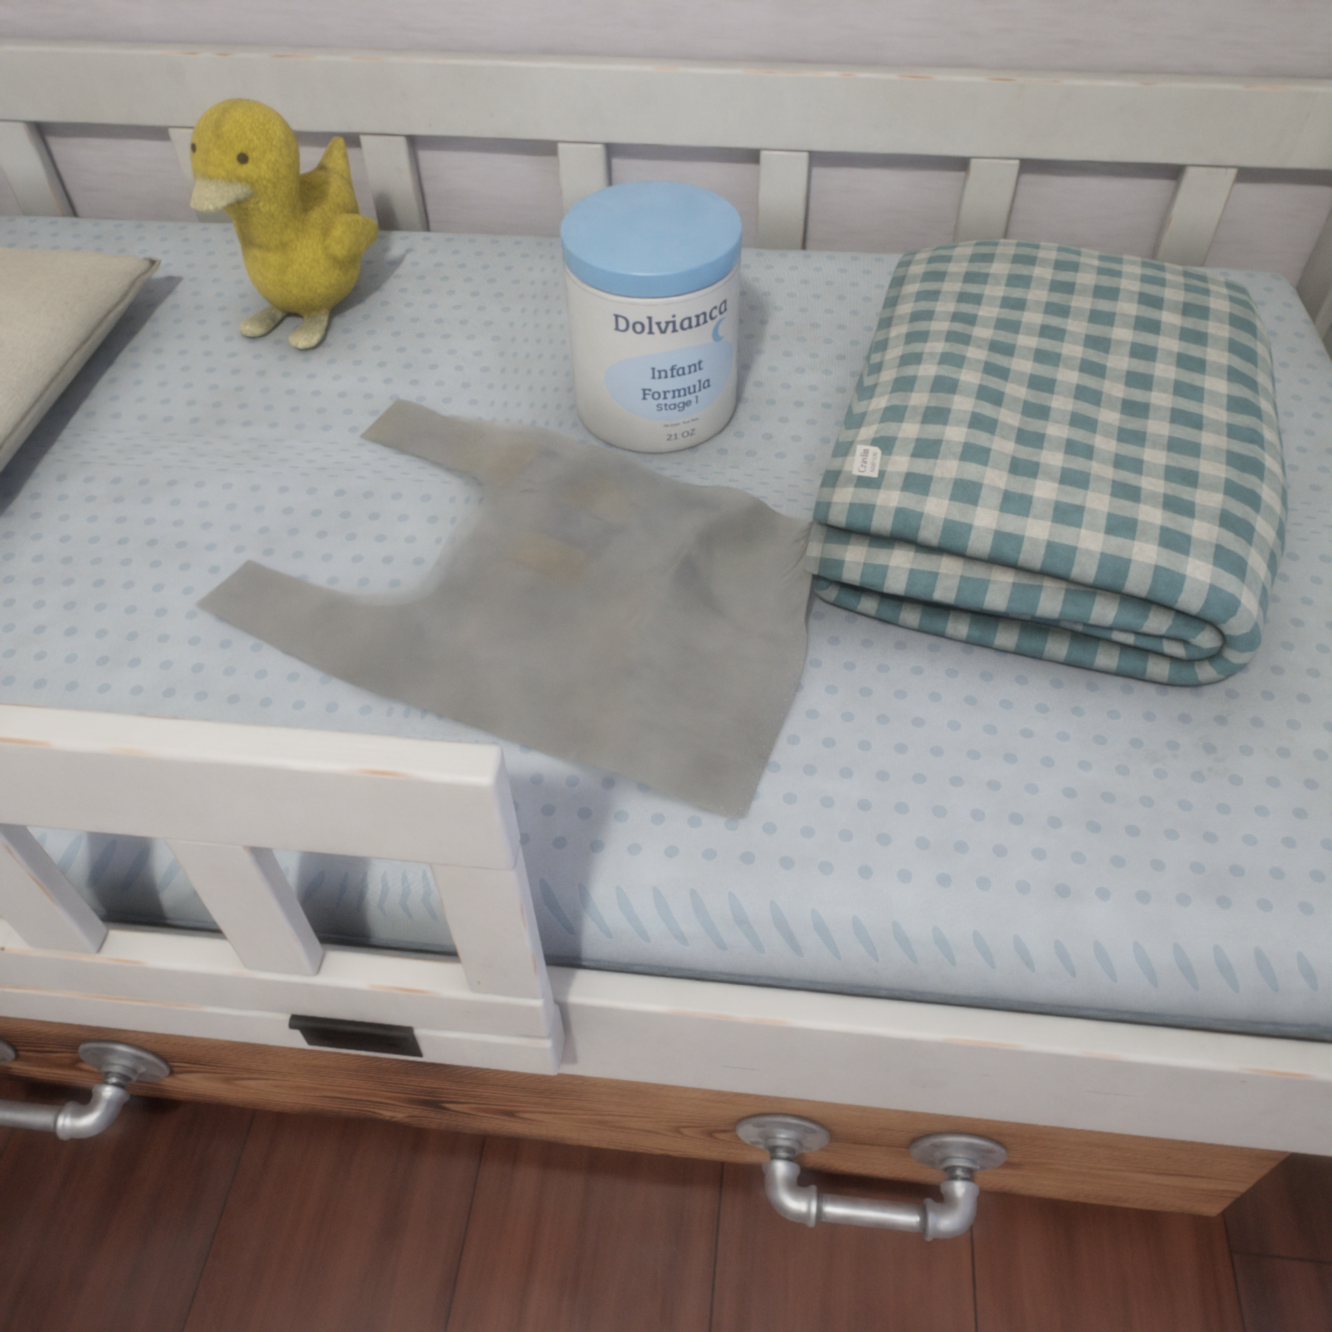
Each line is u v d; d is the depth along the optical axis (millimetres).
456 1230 893
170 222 1155
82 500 889
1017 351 824
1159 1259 872
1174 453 758
